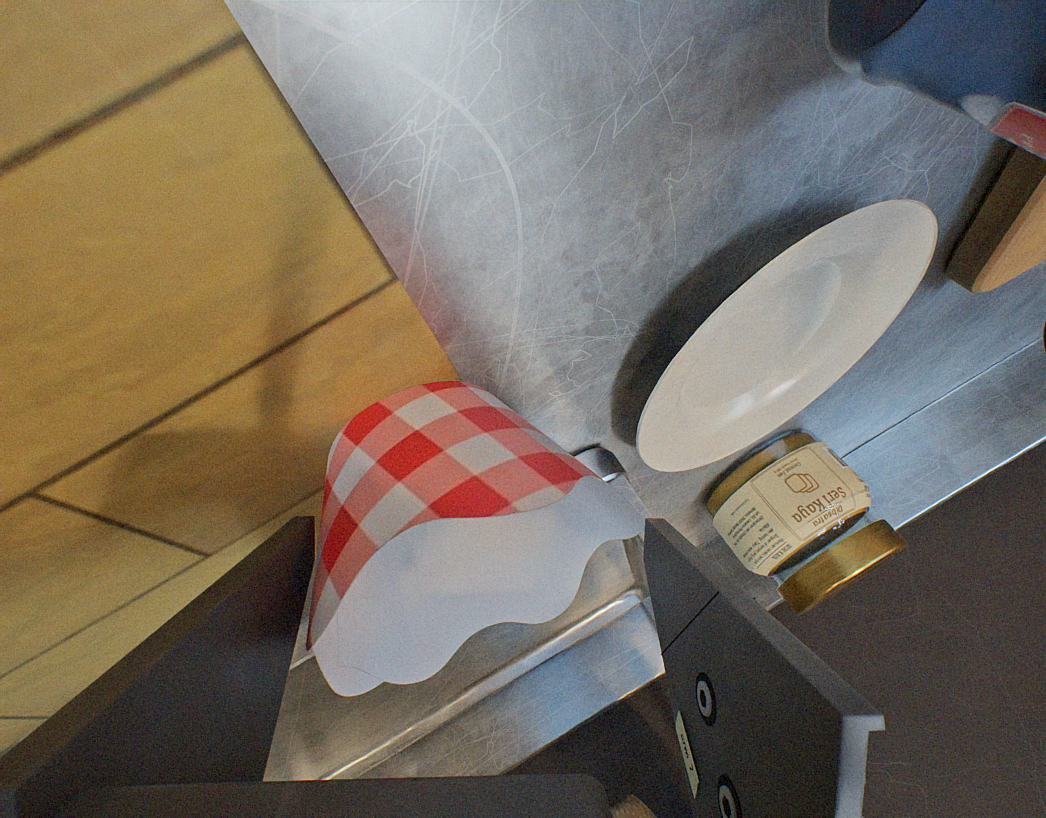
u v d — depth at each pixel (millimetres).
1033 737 322
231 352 104
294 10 72
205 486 127
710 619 91
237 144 79
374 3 76
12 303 81
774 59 114
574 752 377
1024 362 411
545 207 115
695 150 122
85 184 75
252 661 92
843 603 379
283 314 103
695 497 315
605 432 203
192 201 82
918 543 385
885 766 333
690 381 199
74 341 89
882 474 398
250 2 70
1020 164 186
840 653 365
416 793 53
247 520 143
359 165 91
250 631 91
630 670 378
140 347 95
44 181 72
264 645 97
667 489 282
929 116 153
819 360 221
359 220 97
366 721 330
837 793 59
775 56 114
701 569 98
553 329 146
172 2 66
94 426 102
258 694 95
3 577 119
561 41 91
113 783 58
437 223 106
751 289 152
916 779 326
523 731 377
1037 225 205
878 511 387
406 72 84
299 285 100
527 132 101
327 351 115
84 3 62
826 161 146
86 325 88
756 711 76
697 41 103
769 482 284
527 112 98
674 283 155
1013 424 392
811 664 67
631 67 101
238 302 97
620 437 212
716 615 89
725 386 216
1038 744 320
